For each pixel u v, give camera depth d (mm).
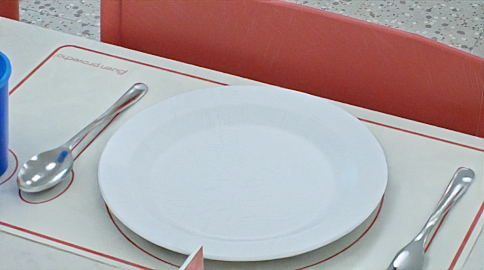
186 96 1162
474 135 1185
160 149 1121
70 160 1108
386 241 1038
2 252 1034
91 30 2427
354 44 1196
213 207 1062
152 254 1028
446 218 1061
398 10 2478
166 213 1056
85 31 2424
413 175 1105
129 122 1131
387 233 1046
